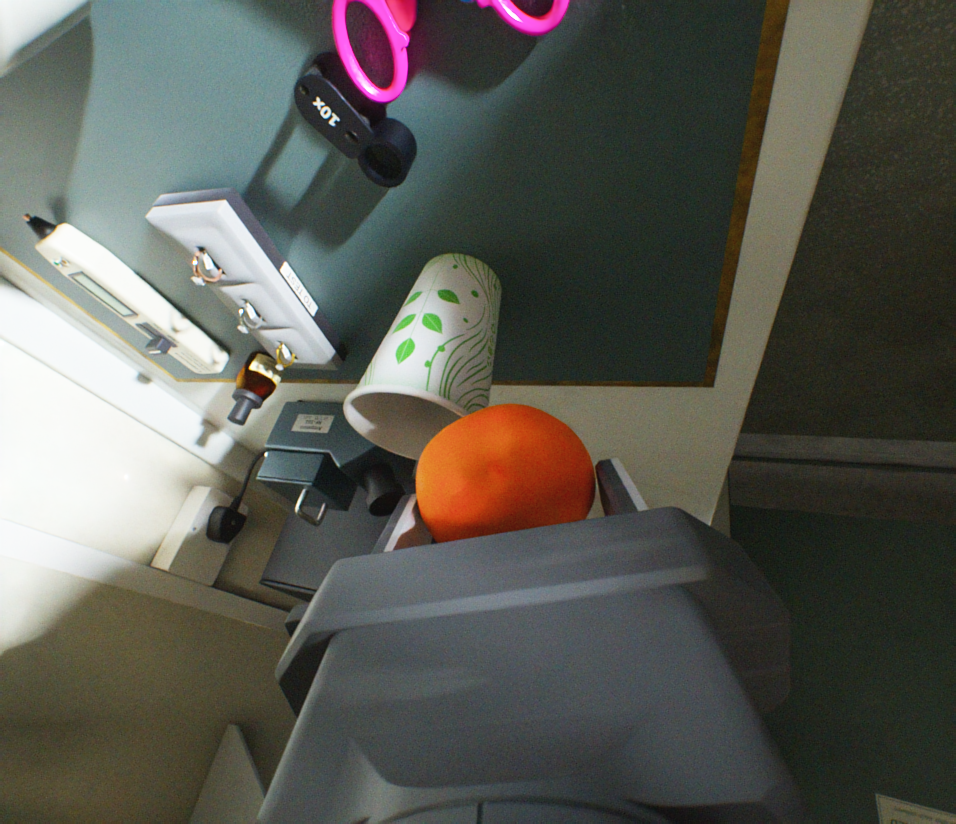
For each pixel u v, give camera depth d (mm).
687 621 88
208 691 665
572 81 193
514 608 102
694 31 171
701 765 66
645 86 189
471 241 275
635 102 194
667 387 349
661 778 66
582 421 417
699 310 280
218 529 601
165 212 286
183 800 634
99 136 271
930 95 844
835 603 1631
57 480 488
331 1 188
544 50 186
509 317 323
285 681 116
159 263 360
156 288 390
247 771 651
